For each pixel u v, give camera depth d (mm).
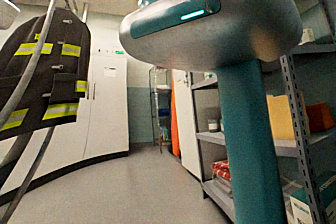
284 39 531
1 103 931
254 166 503
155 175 1773
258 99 599
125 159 2414
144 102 3676
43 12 3373
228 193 1072
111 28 4043
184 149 1821
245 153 529
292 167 1106
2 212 1882
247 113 582
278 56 683
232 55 567
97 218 1280
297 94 741
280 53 648
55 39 1175
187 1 424
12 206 1098
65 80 1078
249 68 644
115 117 2719
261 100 601
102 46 3158
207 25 411
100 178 1868
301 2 1317
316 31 1180
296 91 747
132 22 480
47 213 1555
